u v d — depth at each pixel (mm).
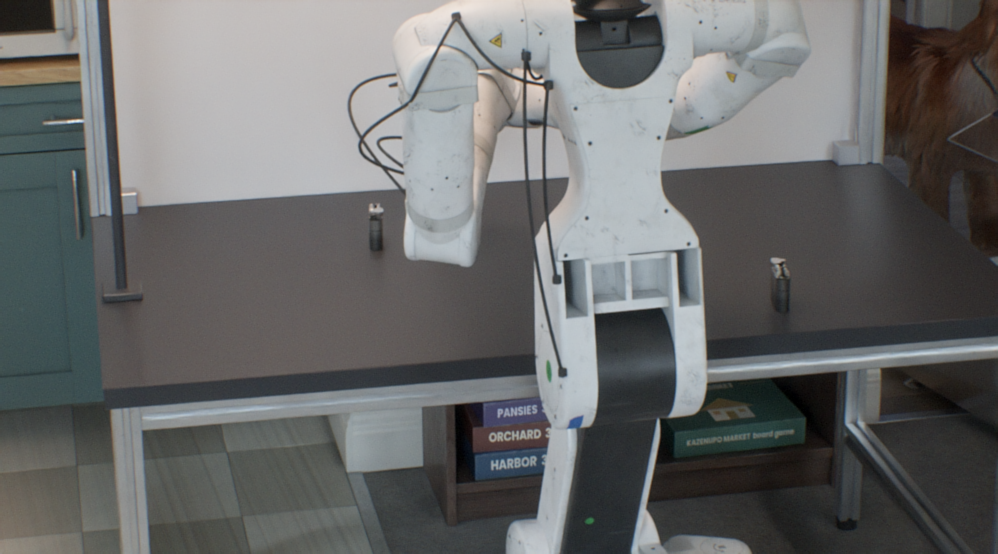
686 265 3068
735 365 3384
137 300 3519
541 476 4401
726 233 3778
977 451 4685
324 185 3992
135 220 3876
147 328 3408
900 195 3954
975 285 3537
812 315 3426
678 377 3029
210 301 3511
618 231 2998
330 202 3953
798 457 4498
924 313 3429
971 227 5661
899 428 4797
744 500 4486
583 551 3285
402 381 3275
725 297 3501
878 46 4052
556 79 2939
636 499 3231
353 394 3278
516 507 4428
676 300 3015
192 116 3909
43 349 4678
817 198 3944
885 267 3618
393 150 3994
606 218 2990
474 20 2906
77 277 4633
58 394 4708
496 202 3943
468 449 4426
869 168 4100
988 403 4721
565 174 4067
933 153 5425
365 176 4001
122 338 3372
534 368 3305
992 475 4577
